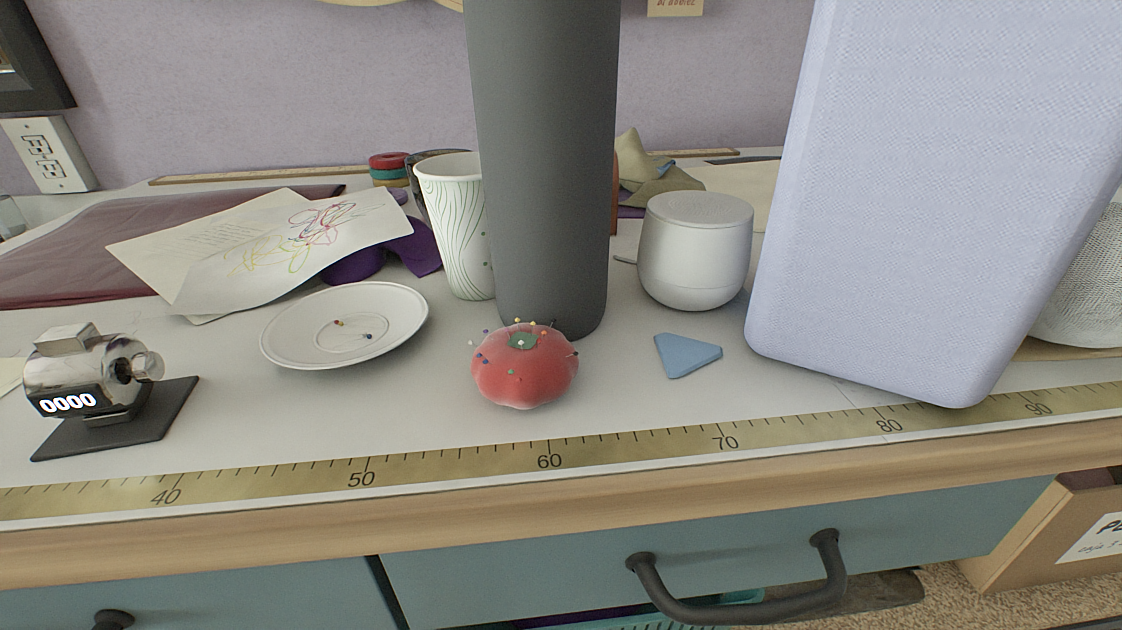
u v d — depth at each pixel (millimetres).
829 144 231
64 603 260
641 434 264
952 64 193
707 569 315
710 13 760
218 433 271
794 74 826
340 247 417
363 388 304
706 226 324
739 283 356
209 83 736
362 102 776
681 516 251
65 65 700
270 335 329
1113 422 263
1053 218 200
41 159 737
